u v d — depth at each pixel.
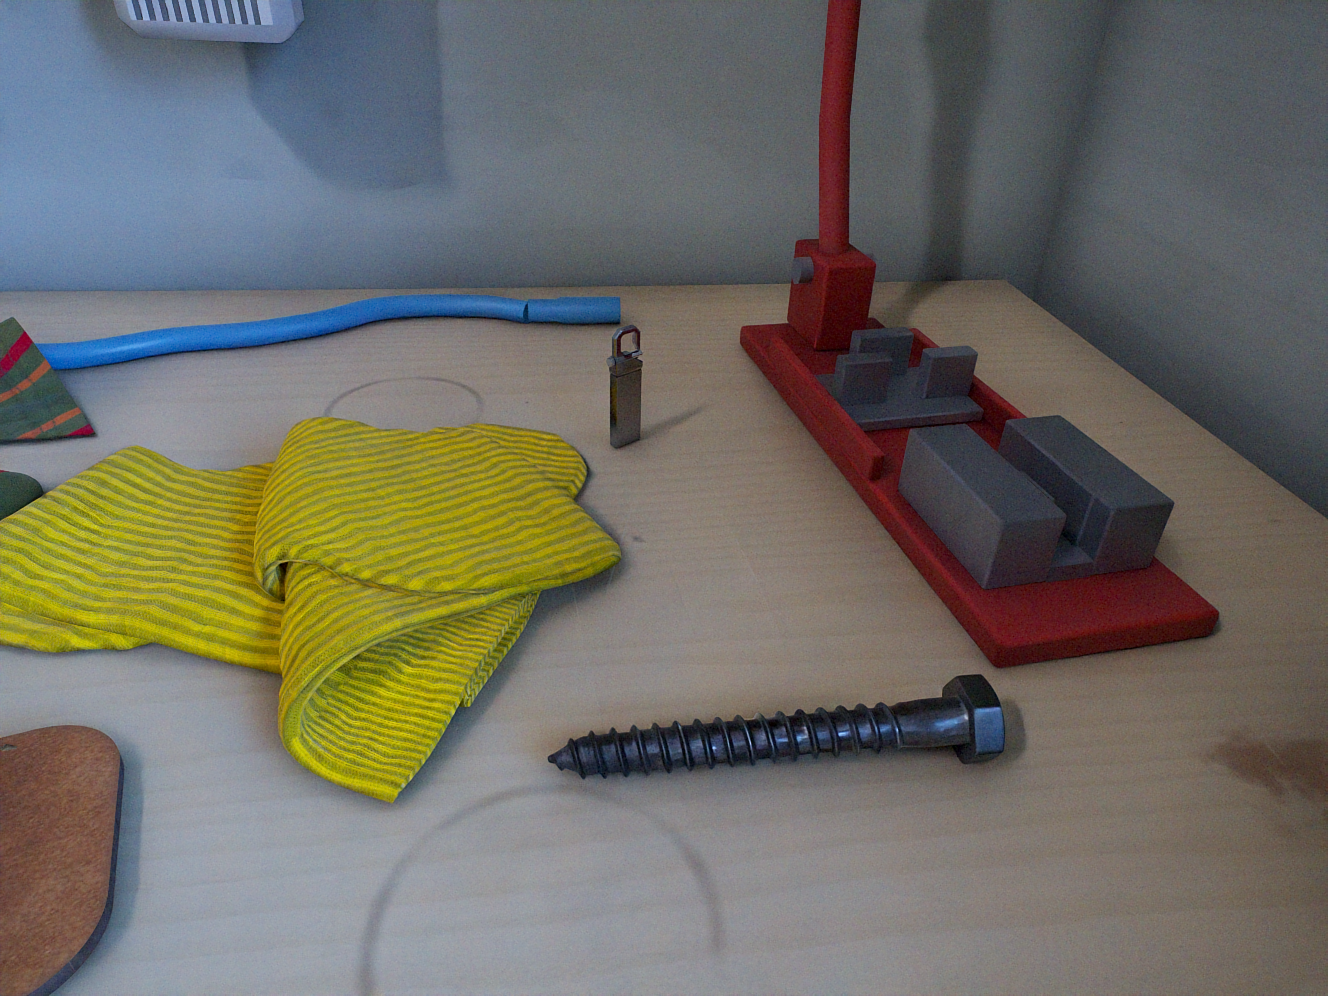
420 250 0.481
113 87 0.423
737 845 0.200
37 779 0.203
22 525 0.259
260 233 0.465
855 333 0.364
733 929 0.183
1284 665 0.256
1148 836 0.206
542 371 0.403
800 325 0.418
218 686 0.235
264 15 0.364
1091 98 0.483
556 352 0.421
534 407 0.373
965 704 0.215
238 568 0.261
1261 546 0.306
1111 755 0.226
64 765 0.207
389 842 0.198
